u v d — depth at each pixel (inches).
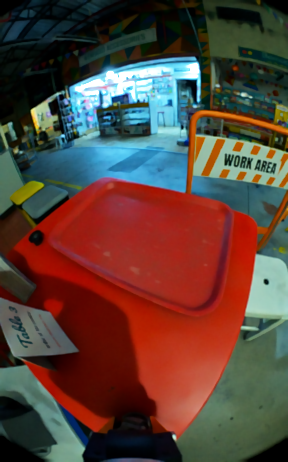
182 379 5.90
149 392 5.44
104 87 208.76
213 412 13.72
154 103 145.03
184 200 17.44
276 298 16.77
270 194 66.25
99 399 4.96
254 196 65.22
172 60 100.52
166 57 89.08
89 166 105.07
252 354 22.18
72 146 172.50
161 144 130.92
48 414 4.88
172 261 11.99
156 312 9.32
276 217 32.15
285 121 83.32
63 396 4.69
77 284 11.08
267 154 22.83
